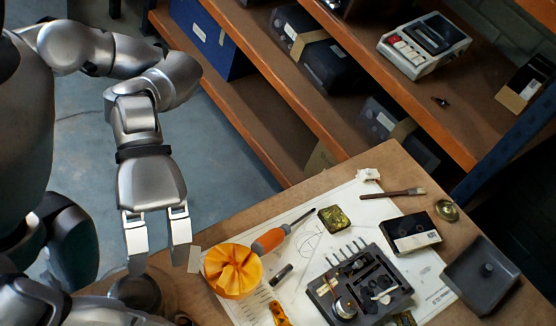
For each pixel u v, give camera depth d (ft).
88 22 7.757
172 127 6.987
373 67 4.661
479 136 4.385
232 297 2.660
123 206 2.096
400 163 3.720
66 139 6.419
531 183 5.692
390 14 5.157
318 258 3.056
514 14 5.199
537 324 3.198
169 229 2.228
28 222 2.990
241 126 6.718
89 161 6.319
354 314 2.742
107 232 5.828
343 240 3.182
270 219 3.130
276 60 5.972
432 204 3.564
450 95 4.621
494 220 6.223
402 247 3.205
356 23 4.901
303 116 5.668
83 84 7.017
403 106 4.551
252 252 2.797
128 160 2.138
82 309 1.918
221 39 6.823
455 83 4.752
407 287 3.004
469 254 3.382
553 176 5.467
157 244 5.905
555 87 3.494
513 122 4.633
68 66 2.324
